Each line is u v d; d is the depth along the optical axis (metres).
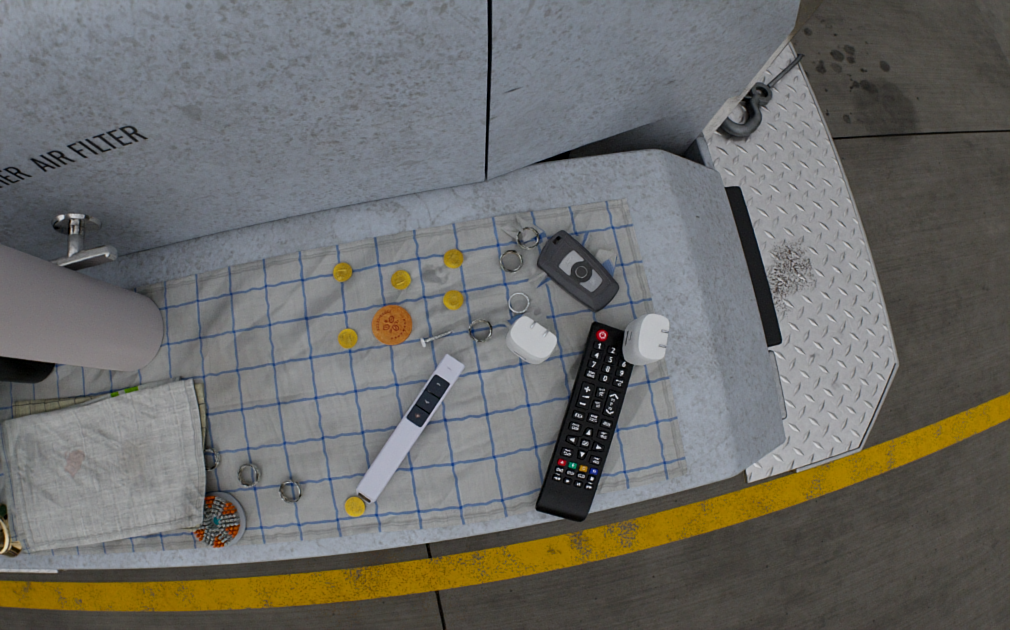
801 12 0.381
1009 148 1.652
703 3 0.328
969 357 1.484
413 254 0.491
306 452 0.457
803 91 0.804
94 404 0.444
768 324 0.584
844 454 0.692
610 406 0.446
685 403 0.469
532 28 0.297
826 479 1.412
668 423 0.464
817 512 1.394
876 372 0.715
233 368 0.469
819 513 1.393
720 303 0.512
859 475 1.413
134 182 0.355
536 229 0.492
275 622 1.326
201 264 0.488
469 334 0.470
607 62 0.366
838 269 0.745
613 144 0.613
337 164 0.410
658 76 0.417
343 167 0.418
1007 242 1.570
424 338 0.477
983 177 1.619
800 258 0.747
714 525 1.390
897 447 1.428
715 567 1.367
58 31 0.206
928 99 1.677
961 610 1.317
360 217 0.498
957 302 1.521
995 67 1.735
